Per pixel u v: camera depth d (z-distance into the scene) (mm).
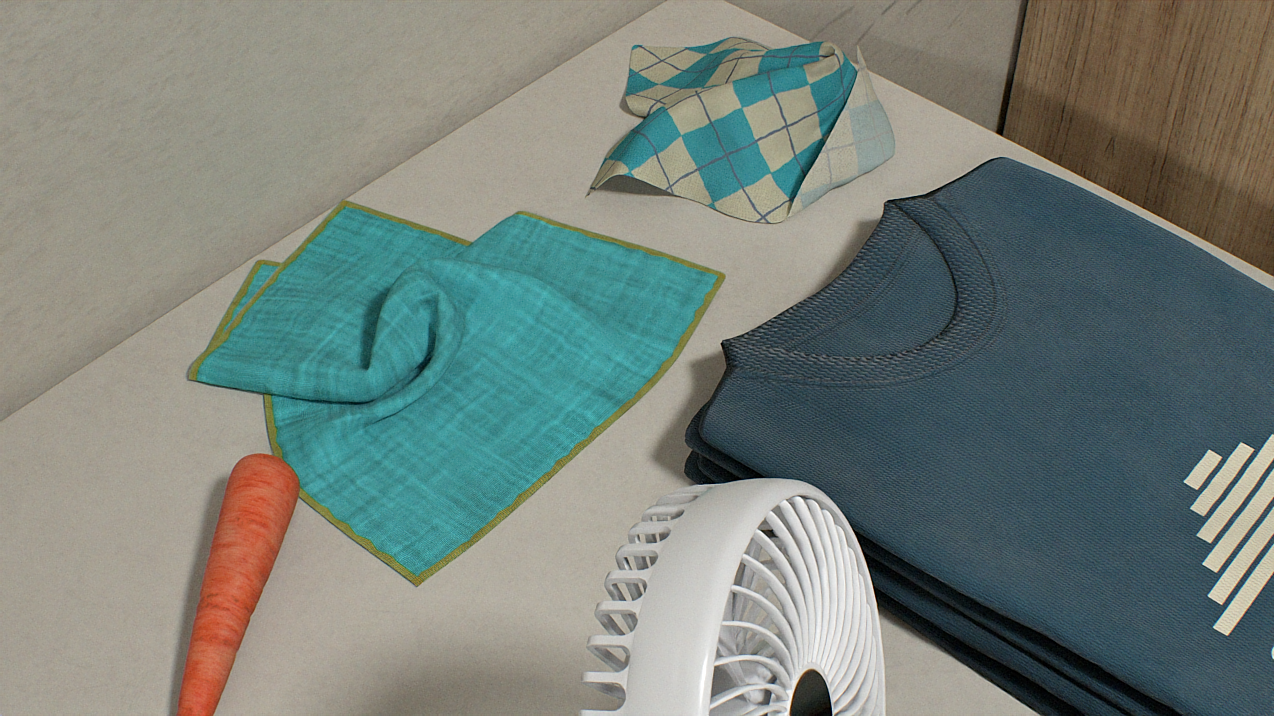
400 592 796
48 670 758
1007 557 766
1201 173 1575
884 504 789
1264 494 805
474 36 1030
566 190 1002
